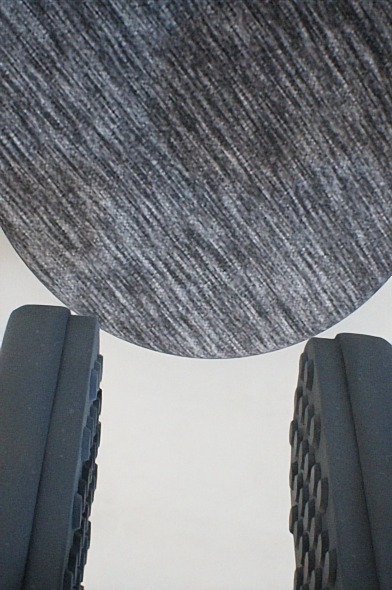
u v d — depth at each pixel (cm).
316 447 10.5
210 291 19.6
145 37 16.8
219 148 17.9
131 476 24.2
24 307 11.4
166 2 16.4
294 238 18.8
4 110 17.6
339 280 19.3
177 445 23.6
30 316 11.2
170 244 19.0
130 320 20.1
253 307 19.8
